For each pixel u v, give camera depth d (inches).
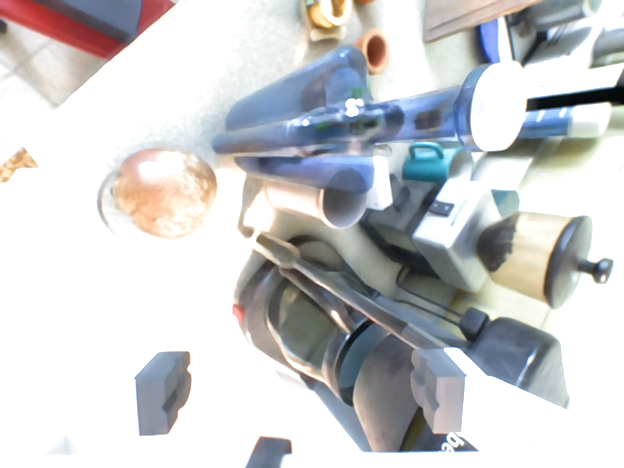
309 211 11.61
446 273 16.82
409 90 19.53
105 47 30.55
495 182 24.51
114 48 30.98
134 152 11.53
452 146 20.72
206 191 11.40
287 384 24.62
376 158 11.44
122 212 10.83
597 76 20.84
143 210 10.40
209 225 13.89
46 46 33.97
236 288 15.47
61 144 10.25
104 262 11.79
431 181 18.88
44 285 38.82
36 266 37.91
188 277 13.88
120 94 10.87
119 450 2.89
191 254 13.71
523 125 23.40
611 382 14.03
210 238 14.06
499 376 6.85
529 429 2.53
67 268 39.82
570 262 11.58
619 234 17.52
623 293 15.74
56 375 41.90
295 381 24.31
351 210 12.63
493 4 15.46
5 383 38.81
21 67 33.22
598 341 15.17
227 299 15.32
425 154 19.42
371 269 21.49
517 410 2.60
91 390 2.80
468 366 3.22
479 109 3.71
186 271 13.76
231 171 13.91
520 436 2.59
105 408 2.75
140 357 3.41
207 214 12.05
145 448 52.12
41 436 2.22
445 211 14.91
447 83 21.64
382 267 22.18
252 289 14.66
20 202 9.99
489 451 2.85
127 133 11.26
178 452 56.14
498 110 3.80
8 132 33.79
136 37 31.82
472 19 16.46
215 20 12.10
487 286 20.32
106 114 10.77
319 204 10.73
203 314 14.74
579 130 20.78
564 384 8.99
